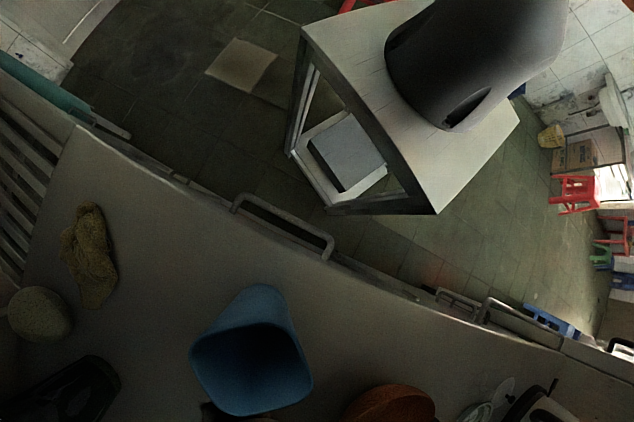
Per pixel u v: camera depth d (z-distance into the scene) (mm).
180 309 179
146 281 174
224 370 118
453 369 233
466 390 238
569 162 1355
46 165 153
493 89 223
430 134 319
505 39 157
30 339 97
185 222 185
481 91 236
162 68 960
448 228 1226
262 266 197
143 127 935
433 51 234
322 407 198
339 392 203
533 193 1445
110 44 888
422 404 183
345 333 208
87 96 859
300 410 194
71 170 160
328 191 942
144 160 640
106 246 162
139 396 159
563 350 348
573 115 1249
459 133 332
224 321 110
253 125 1045
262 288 172
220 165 1008
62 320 126
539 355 282
